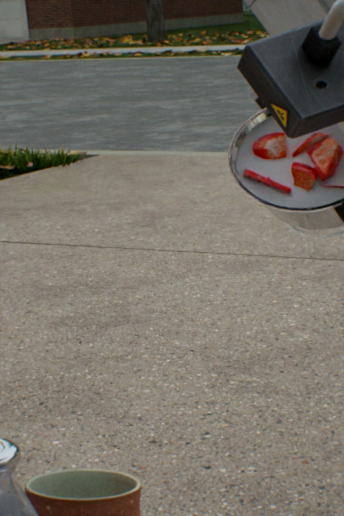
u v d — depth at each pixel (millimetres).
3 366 2778
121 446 2246
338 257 3735
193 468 2125
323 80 431
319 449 2184
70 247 4085
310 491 2003
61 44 23392
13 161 6190
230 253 3870
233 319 3083
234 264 3708
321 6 515
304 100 428
